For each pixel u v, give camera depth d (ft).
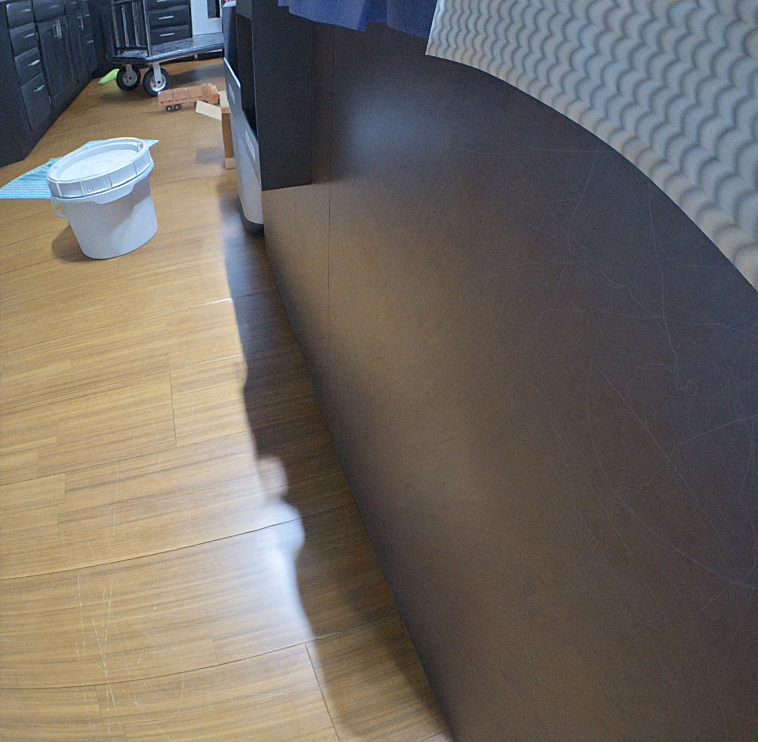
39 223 4.111
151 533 2.044
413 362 1.086
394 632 1.818
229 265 3.632
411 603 1.638
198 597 1.852
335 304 1.732
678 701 0.379
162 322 3.112
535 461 0.668
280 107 1.392
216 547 2.039
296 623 1.819
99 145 3.552
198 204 4.372
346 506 2.259
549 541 0.661
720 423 0.339
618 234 0.421
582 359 0.523
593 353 0.502
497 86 0.534
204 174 4.911
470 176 0.664
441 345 0.915
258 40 1.185
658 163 0.203
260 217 3.786
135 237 3.668
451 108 0.656
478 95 0.580
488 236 0.662
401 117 0.830
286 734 1.456
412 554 1.466
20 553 1.827
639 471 0.455
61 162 3.299
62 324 3.034
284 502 2.247
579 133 0.429
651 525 0.443
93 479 2.207
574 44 0.241
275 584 1.941
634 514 0.470
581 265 0.488
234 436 2.502
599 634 0.551
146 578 1.878
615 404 0.480
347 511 2.239
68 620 1.650
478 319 0.751
